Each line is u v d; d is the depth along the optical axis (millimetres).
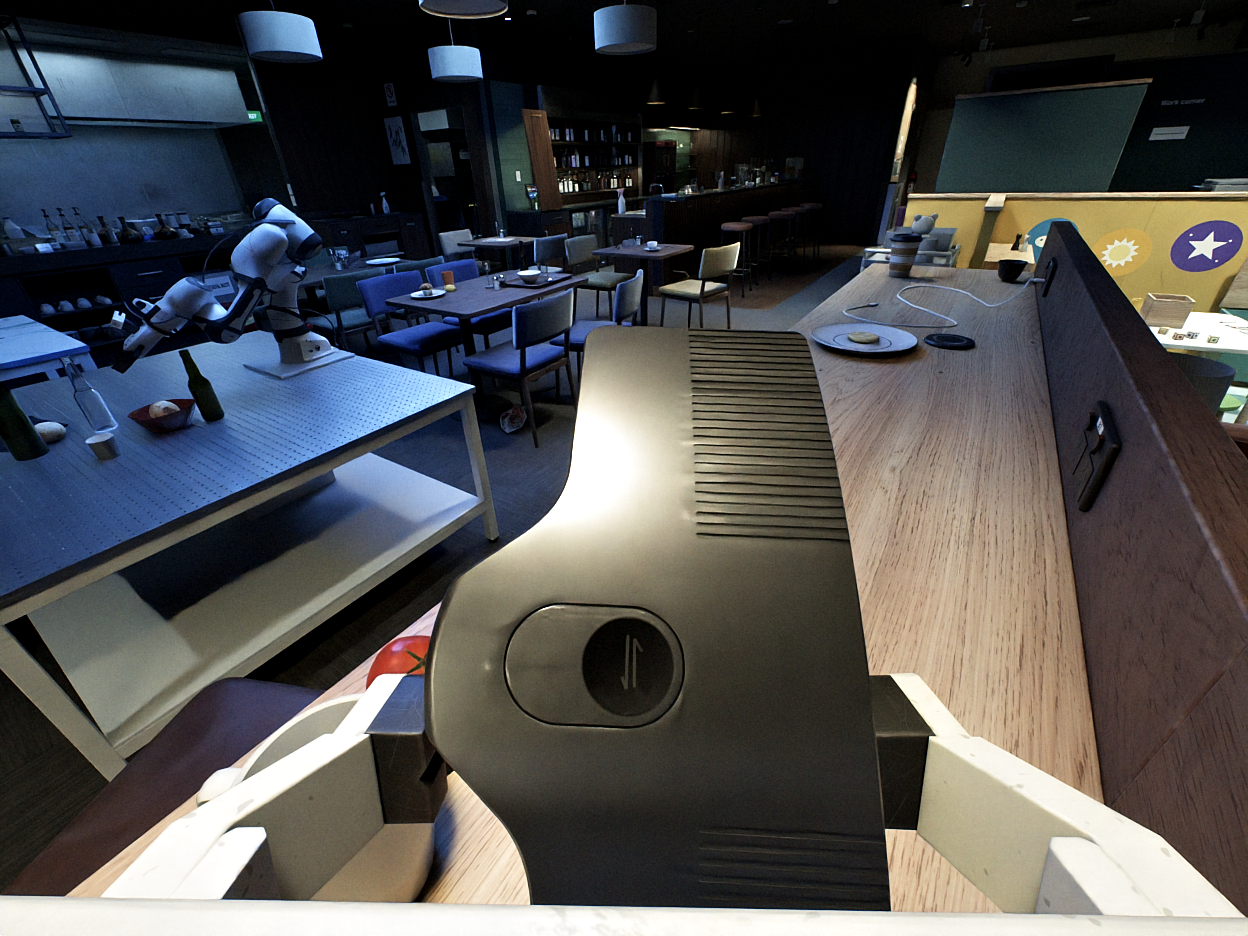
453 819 309
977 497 578
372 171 7216
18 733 1498
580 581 84
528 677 78
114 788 630
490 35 6052
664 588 83
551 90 6628
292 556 1797
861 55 8268
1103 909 52
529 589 83
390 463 2352
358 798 80
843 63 8438
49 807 1316
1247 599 245
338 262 4475
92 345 4715
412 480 2215
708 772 74
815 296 5891
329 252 4103
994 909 264
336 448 1477
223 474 1362
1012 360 952
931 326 1147
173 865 59
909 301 1361
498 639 80
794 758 74
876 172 8818
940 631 418
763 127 9482
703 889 70
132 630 1524
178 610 1589
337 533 1904
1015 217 3914
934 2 6224
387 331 4619
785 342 111
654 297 6131
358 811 80
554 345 3078
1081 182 3728
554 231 6893
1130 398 465
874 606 444
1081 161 3683
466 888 279
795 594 83
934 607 440
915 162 10567
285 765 74
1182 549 306
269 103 6045
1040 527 529
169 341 5169
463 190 11145
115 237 4976
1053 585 458
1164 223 3501
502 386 3773
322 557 1786
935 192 4220
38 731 1501
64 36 4987
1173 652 284
